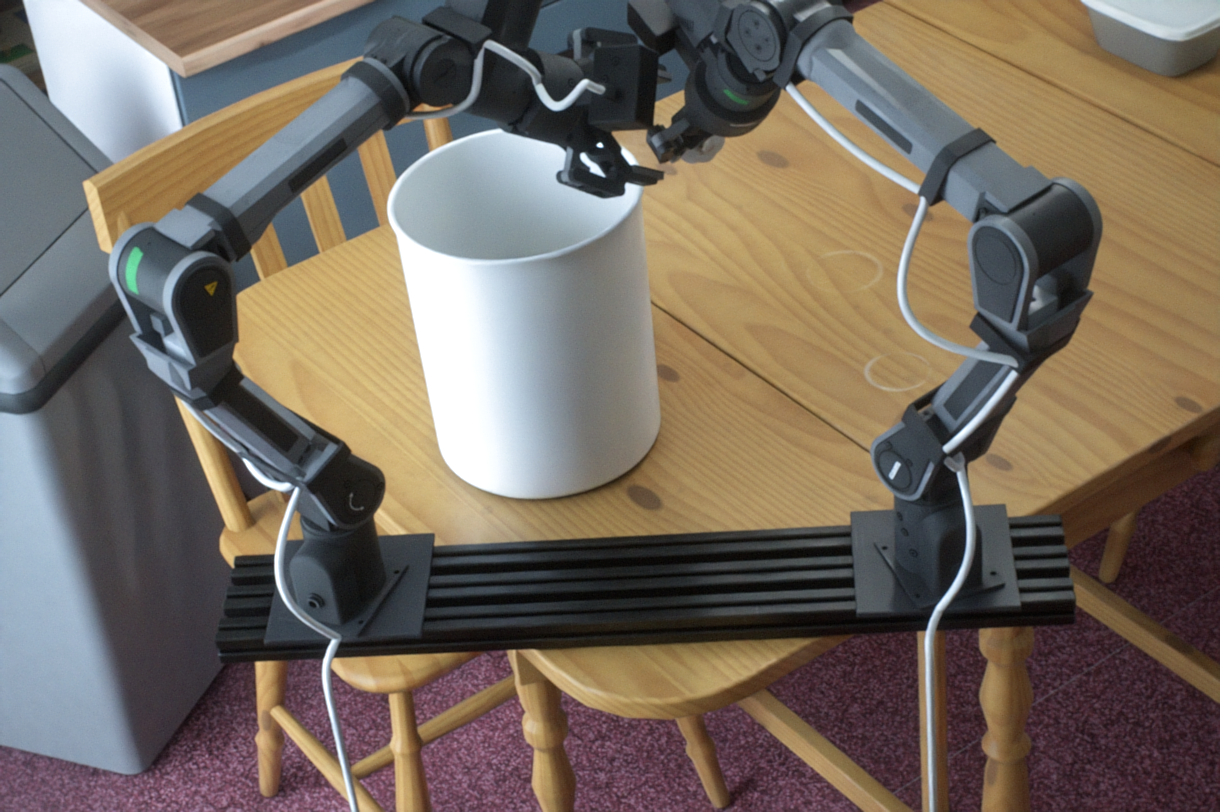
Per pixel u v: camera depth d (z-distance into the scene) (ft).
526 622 6.987
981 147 6.039
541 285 7.067
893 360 7.977
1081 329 8.008
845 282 8.364
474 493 7.650
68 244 9.359
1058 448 7.527
